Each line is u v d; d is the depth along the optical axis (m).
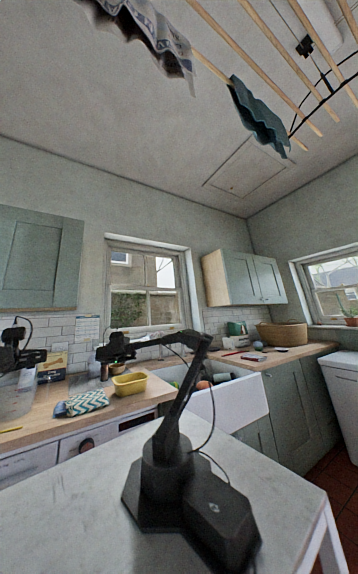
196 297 1.760
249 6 0.577
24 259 0.886
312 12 0.820
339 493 0.968
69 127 1.299
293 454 1.010
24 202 1.262
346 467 1.123
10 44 0.899
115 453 0.495
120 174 1.747
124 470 0.438
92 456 0.489
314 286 2.038
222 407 0.822
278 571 0.256
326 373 1.259
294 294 2.023
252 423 0.941
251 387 0.943
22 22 0.835
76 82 1.055
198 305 1.736
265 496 0.360
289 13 0.848
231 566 0.256
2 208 0.903
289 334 1.531
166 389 0.784
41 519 0.339
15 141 1.368
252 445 0.907
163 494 0.352
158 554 0.281
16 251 0.880
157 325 1.636
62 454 0.570
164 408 0.810
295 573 0.258
